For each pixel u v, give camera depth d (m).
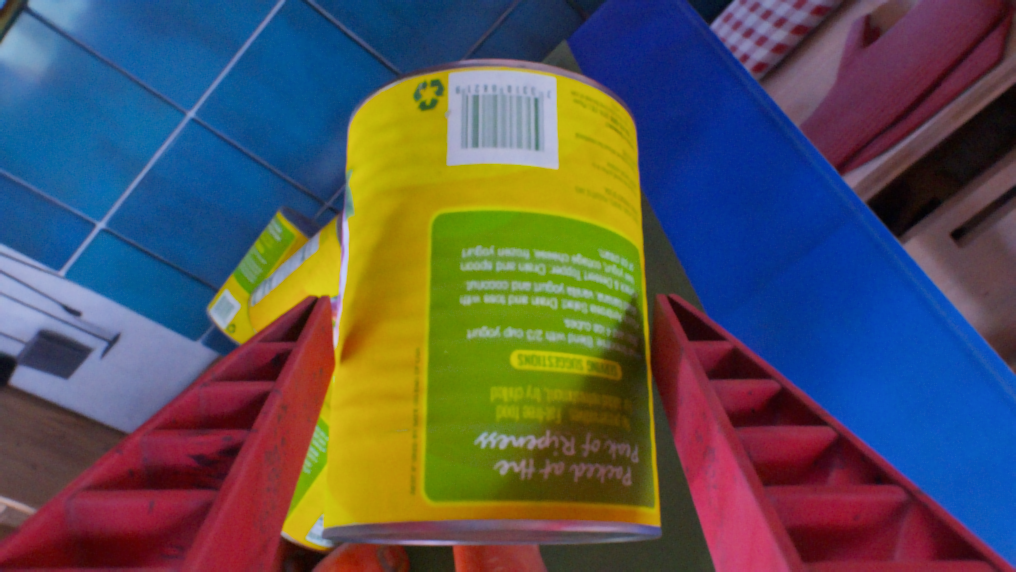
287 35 1.057
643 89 0.520
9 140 1.077
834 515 0.116
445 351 0.168
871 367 0.313
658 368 0.179
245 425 0.145
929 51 0.838
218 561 0.107
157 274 1.234
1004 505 0.257
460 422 0.163
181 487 0.131
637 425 0.179
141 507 0.113
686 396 0.153
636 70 0.537
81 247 1.193
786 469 0.132
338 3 1.045
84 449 2.593
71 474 2.503
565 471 0.162
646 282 0.427
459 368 0.166
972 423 0.276
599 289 0.180
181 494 0.114
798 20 0.991
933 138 0.826
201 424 0.143
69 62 1.031
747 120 0.434
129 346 2.526
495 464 0.160
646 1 0.573
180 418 0.137
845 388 0.316
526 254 0.175
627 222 0.195
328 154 1.165
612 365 0.177
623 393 0.177
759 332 0.359
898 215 1.284
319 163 1.171
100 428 2.689
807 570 0.101
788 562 0.102
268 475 0.131
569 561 0.370
